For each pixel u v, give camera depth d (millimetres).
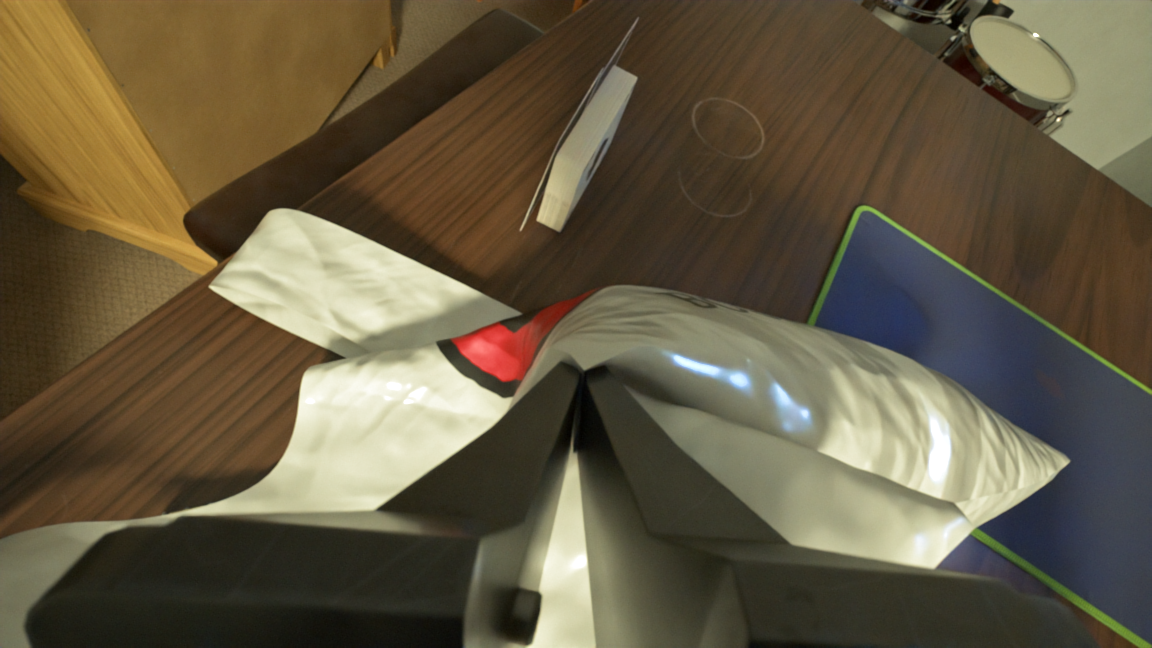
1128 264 493
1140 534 362
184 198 923
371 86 1468
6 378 984
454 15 1661
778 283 380
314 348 283
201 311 276
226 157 989
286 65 1061
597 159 351
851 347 179
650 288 184
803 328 180
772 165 429
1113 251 495
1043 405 389
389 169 340
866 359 176
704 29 482
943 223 452
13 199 1117
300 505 246
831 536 96
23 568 195
